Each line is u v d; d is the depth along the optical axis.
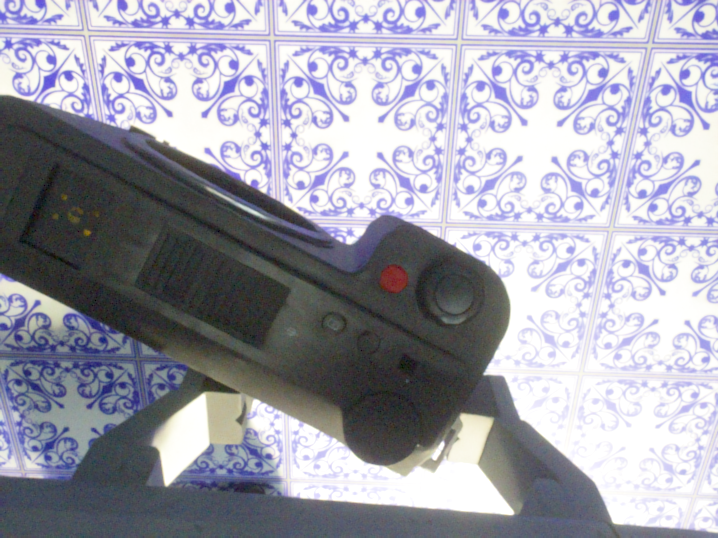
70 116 0.106
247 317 0.100
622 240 0.262
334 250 0.127
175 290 0.100
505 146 0.247
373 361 0.103
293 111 0.243
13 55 0.238
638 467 0.314
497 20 0.227
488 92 0.238
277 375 0.106
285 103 0.242
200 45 0.234
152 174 0.098
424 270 0.103
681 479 0.316
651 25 0.226
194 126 0.247
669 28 0.227
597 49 0.230
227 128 0.247
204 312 0.100
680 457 0.310
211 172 0.149
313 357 0.102
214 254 0.098
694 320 0.277
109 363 0.297
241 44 0.233
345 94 0.240
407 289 0.103
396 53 0.233
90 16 0.231
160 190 0.098
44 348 0.294
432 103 0.240
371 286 0.103
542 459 0.106
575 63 0.233
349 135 0.247
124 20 0.231
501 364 0.290
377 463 0.106
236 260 0.099
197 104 0.243
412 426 0.105
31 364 0.298
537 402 0.299
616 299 0.274
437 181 0.254
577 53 0.231
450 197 0.256
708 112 0.239
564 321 0.279
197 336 0.104
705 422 0.301
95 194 0.099
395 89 0.239
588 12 0.225
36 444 0.319
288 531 0.079
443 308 0.100
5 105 0.095
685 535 0.086
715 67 0.232
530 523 0.085
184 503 0.081
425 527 0.082
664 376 0.290
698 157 0.246
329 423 0.111
